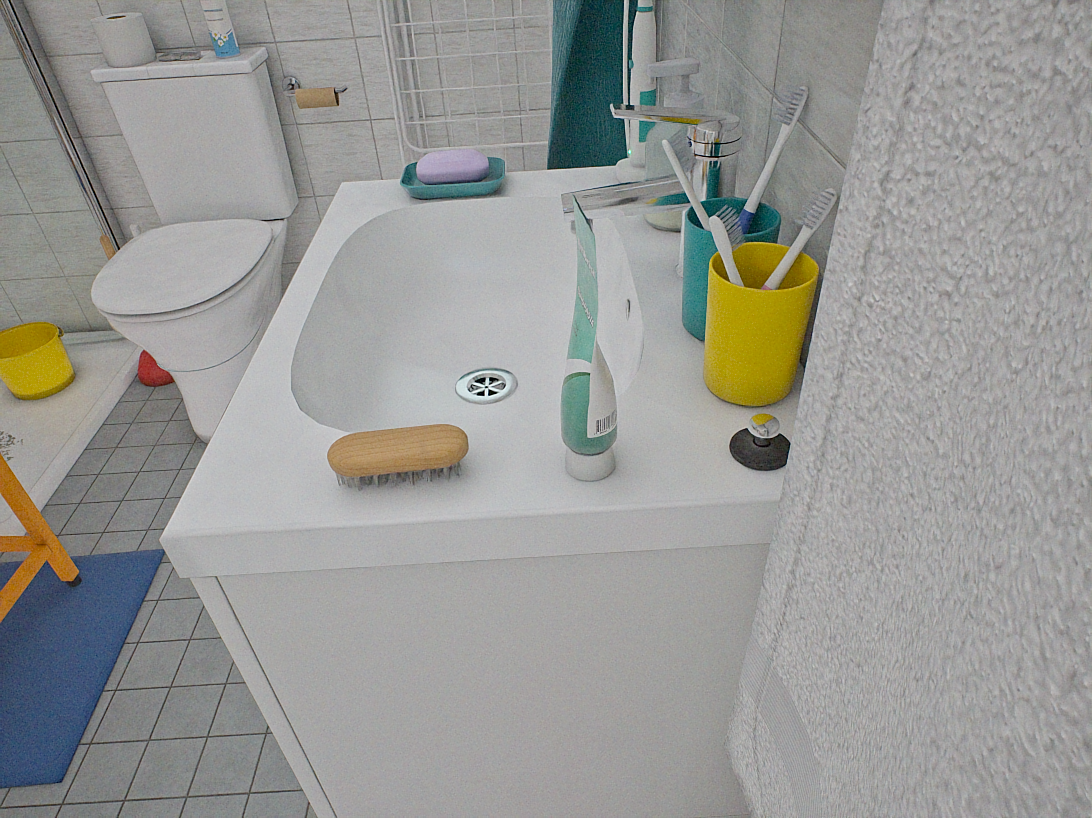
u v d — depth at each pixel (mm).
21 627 1456
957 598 156
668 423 527
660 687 597
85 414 1999
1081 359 117
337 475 486
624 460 499
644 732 639
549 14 1788
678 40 1006
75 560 1589
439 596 517
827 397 223
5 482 1347
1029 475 130
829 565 242
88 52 1860
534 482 486
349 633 539
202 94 1780
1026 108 135
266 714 604
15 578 1383
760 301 478
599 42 1220
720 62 789
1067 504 116
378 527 467
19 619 1472
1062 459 119
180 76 1753
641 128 846
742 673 330
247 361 1852
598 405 442
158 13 1812
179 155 1869
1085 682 111
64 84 1903
